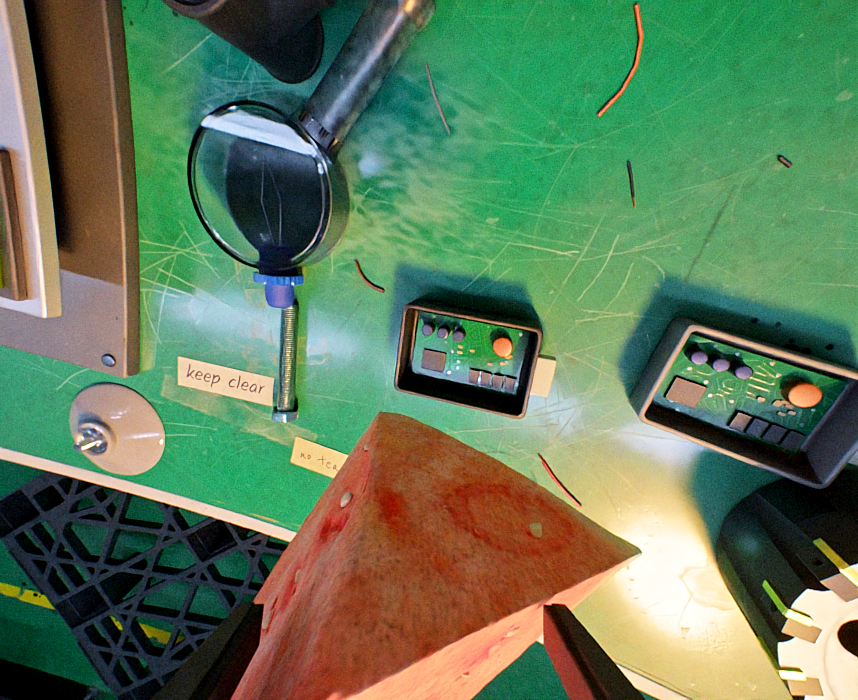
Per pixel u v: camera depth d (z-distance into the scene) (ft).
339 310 0.985
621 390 0.889
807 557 0.734
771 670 0.968
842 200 0.748
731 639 0.971
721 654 0.984
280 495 1.155
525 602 0.308
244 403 1.108
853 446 0.754
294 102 0.893
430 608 0.271
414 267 0.920
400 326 0.962
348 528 0.321
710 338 0.820
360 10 0.828
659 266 0.819
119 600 4.712
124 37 0.935
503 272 0.881
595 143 0.793
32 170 0.836
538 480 0.980
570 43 0.769
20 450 1.292
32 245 0.872
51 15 0.919
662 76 0.753
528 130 0.810
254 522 1.193
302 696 0.217
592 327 0.870
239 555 4.817
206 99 0.932
